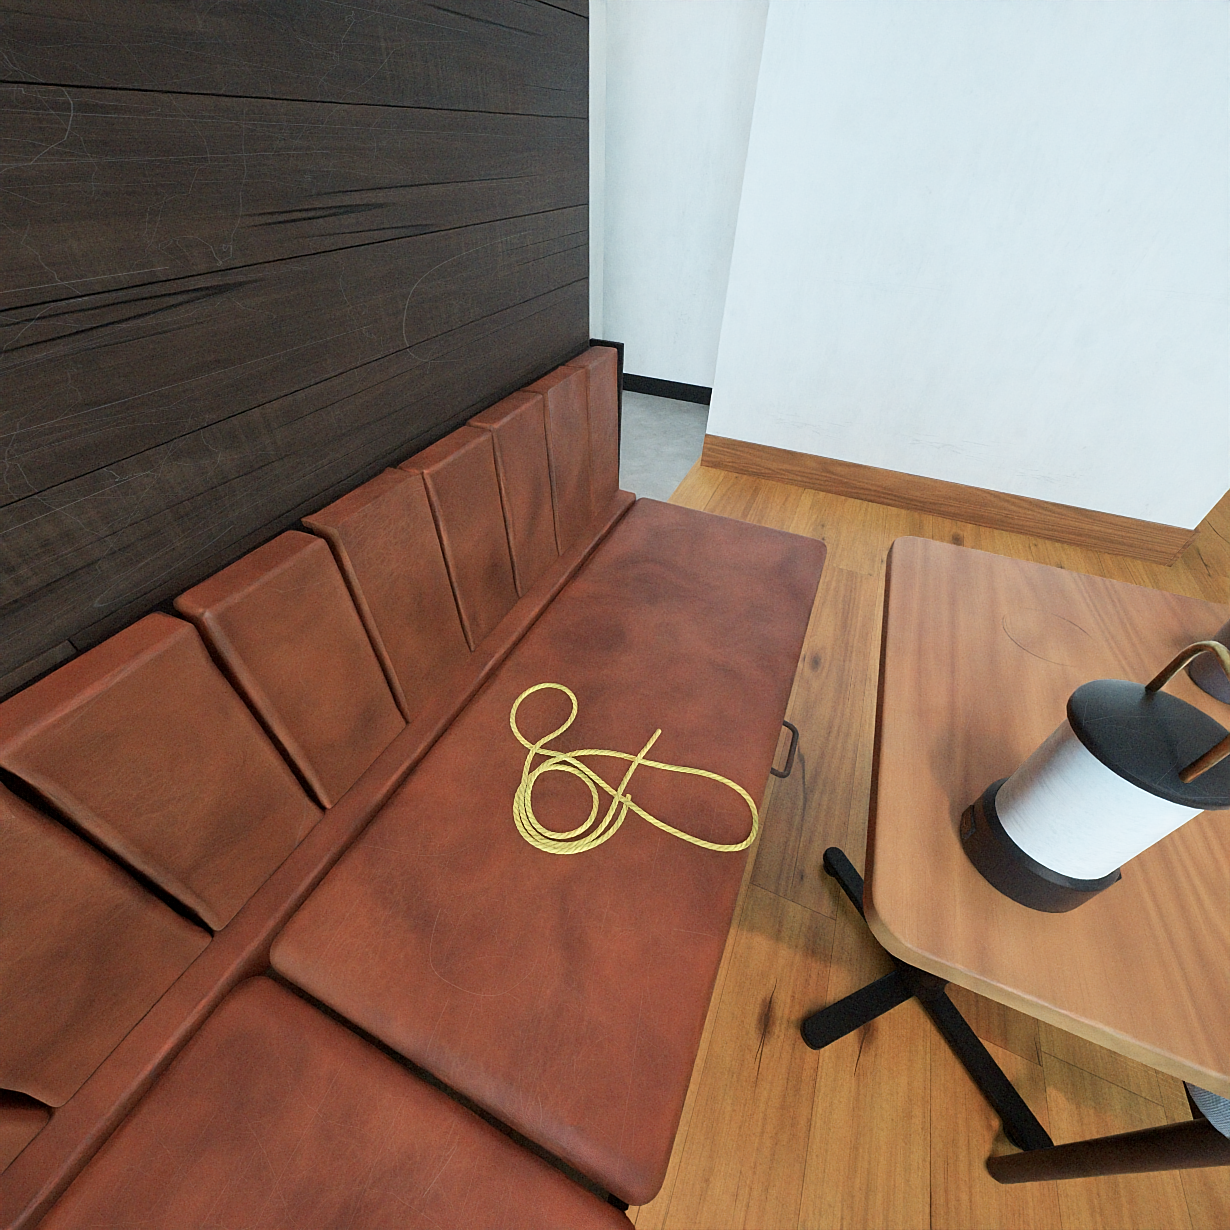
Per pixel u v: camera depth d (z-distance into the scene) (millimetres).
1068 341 1799
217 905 601
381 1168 477
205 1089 513
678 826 718
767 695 890
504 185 814
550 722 840
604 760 791
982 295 1818
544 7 784
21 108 366
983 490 2156
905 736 536
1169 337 1696
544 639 976
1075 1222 800
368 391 697
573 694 874
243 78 476
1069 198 1607
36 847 431
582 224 1041
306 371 610
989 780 501
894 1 1520
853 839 1229
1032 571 747
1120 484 1975
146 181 436
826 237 1896
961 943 399
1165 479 1912
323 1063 529
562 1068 530
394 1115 503
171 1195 462
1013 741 534
